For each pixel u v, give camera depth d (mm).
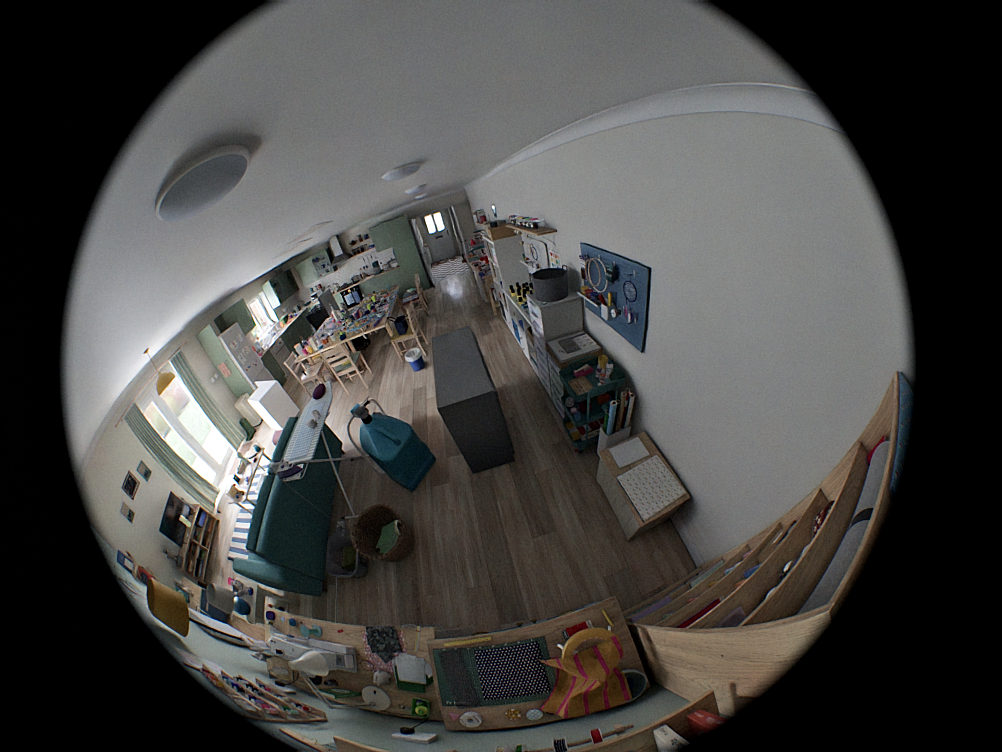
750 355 678
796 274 369
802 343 410
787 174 229
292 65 121
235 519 2071
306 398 4068
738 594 260
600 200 1325
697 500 1134
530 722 270
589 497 1820
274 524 1286
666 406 1376
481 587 1441
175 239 349
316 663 325
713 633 156
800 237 299
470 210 6464
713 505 979
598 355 2060
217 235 653
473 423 1895
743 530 706
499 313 4696
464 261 8370
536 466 2183
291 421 2164
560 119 948
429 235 9302
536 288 2149
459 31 190
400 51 218
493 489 2102
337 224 3547
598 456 2088
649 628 419
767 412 616
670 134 592
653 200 916
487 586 1440
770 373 584
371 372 4114
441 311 5444
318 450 2248
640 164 861
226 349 3142
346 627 751
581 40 219
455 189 5977
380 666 580
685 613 427
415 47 218
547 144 1512
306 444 1729
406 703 406
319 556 1573
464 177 3429
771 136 194
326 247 6098
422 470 2321
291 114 273
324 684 401
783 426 529
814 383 371
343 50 151
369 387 3815
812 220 223
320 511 1894
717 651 118
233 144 225
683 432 1240
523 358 3466
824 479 274
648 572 1198
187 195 200
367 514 1824
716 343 863
